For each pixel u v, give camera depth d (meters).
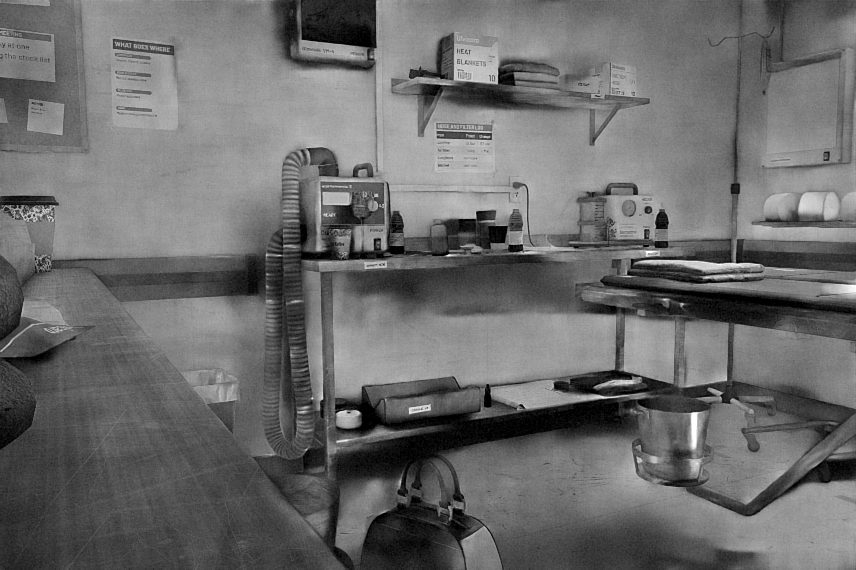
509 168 3.159
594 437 3.251
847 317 1.093
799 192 3.512
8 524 0.180
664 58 3.531
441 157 2.996
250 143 2.626
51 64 2.296
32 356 0.380
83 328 0.458
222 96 2.567
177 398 0.307
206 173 2.562
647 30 3.466
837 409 3.393
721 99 3.737
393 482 2.716
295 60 2.679
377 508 2.473
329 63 2.653
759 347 3.759
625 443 3.160
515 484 2.684
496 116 3.107
